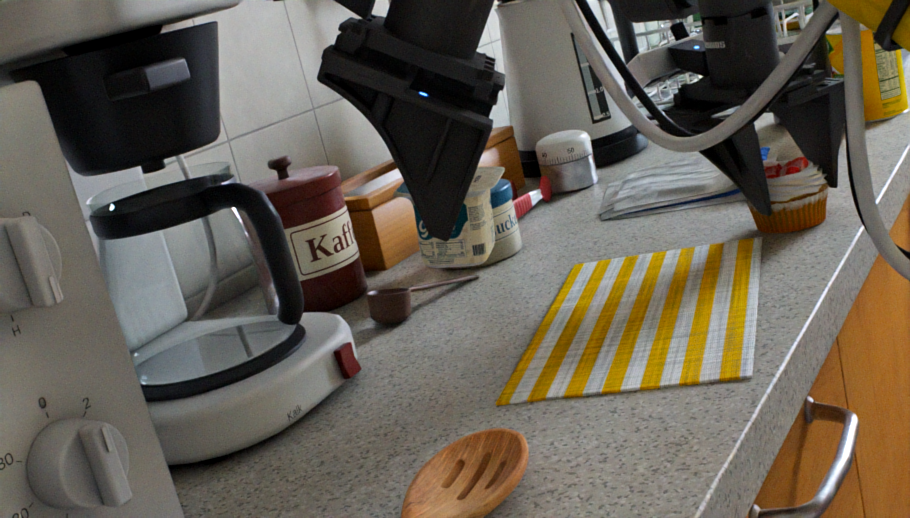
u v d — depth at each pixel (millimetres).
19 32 624
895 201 974
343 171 1293
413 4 614
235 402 687
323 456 668
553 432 623
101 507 504
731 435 568
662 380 653
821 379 867
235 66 1148
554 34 1292
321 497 613
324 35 1280
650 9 899
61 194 497
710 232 935
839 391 915
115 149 685
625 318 772
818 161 901
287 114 1214
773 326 698
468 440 594
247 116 1158
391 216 1085
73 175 805
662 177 1121
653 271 862
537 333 786
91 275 508
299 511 603
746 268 815
